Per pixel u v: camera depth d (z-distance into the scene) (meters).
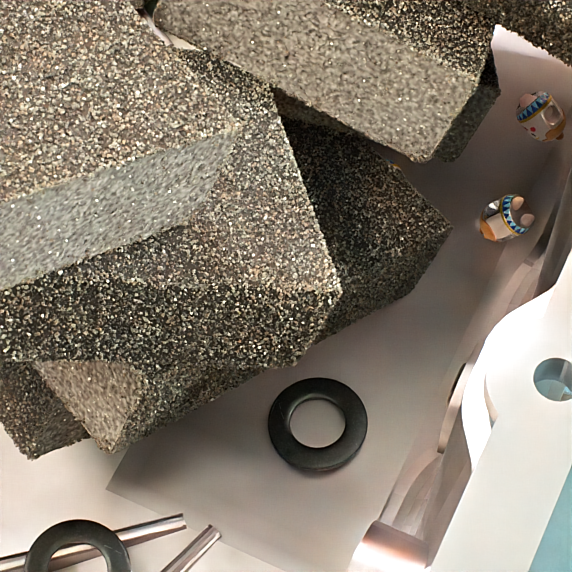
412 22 0.302
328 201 0.334
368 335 0.366
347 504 0.345
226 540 0.340
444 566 0.240
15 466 0.349
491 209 0.372
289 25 0.301
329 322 0.332
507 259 0.374
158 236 0.269
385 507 0.343
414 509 0.340
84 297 0.260
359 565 0.288
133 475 0.348
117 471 0.348
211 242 0.274
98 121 0.245
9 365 0.311
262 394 0.358
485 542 0.242
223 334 0.280
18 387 0.312
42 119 0.240
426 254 0.348
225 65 0.310
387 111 0.308
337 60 0.303
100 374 0.288
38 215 0.235
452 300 0.370
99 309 0.264
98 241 0.256
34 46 0.251
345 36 0.299
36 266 0.248
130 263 0.262
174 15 0.307
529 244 0.376
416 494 0.343
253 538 0.341
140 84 0.255
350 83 0.306
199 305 0.271
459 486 0.264
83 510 0.344
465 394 0.260
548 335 0.260
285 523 0.342
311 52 0.304
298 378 0.360
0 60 0.246
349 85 0.307
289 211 0.287
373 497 0.346
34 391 0.307
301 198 0.291
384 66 0.301
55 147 0.237
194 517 0.343
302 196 0.292
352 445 0.347
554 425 0.251
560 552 0.343
